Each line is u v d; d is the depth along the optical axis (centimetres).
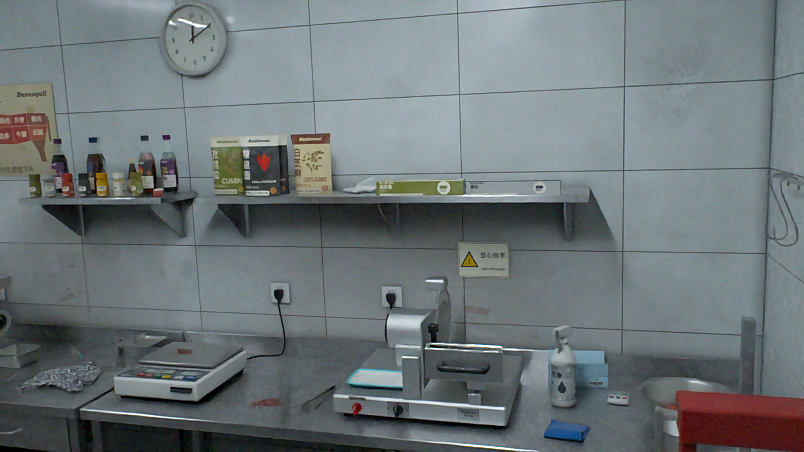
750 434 105.0
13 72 312.2
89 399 250.8
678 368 249.7
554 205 255.7
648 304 251.8
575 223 254.6
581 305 258.5
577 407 228.6
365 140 271.9
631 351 256.0
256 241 291.5
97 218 311.5
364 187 258.1
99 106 302.6
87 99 303.7
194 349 271.6
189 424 230.6
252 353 296.5
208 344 277.4
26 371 283.7
